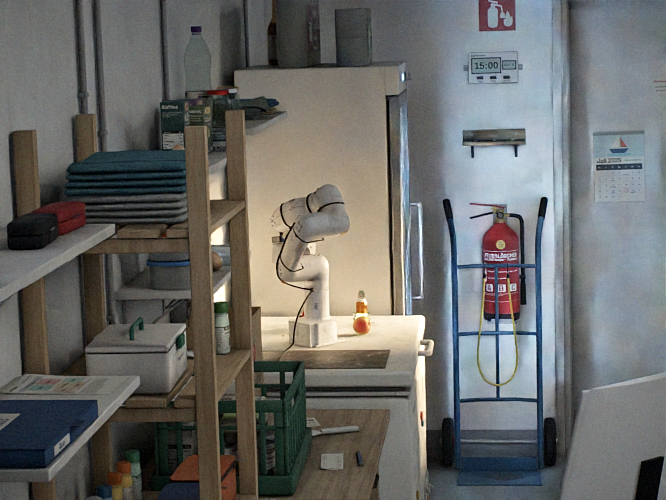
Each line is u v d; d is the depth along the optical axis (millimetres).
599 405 3384
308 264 5206
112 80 4117
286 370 4391
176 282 4208
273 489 3964
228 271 4361
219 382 3412
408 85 6883
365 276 5758
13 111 3268
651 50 6929
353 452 4346
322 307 5246
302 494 3983
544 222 6901
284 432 3955
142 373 3313
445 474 6826
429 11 6830
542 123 6844
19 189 3240
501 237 6765
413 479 4889
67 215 3049
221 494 3312
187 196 3205
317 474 4151
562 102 6823
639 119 6974
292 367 4389
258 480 3965
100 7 3921
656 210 7020
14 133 3225
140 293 4079
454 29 6829
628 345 7115
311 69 5677
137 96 4402
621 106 6975
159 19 4707
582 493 3435
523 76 6825
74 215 3091
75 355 3717
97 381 3177
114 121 4132
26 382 3187
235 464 3721
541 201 6824
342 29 5684
